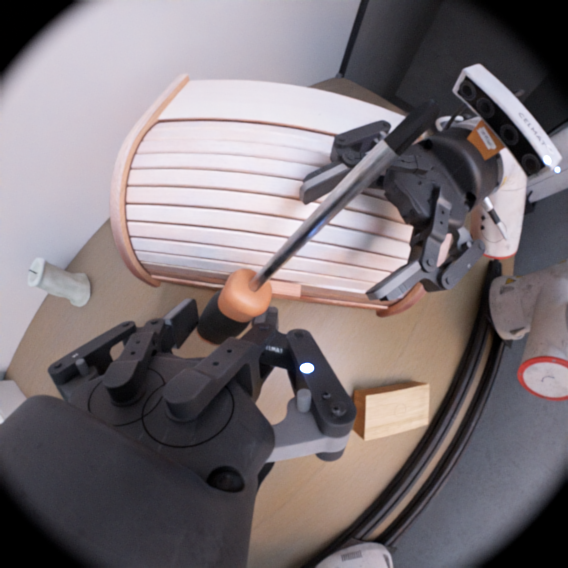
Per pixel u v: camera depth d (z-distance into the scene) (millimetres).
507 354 509
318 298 300
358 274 242
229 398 65
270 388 294
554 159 54
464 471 369
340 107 237
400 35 763
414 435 287
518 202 150
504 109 65
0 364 199
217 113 209
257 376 94
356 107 243
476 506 242
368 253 224
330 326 327
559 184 122
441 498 357
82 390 57
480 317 350
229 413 59
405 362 322
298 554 202
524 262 610
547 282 205
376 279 246
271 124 218
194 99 217
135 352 77
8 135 91
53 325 270
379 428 251
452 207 127
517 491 176
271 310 141
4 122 76
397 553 284
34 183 165
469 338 345
